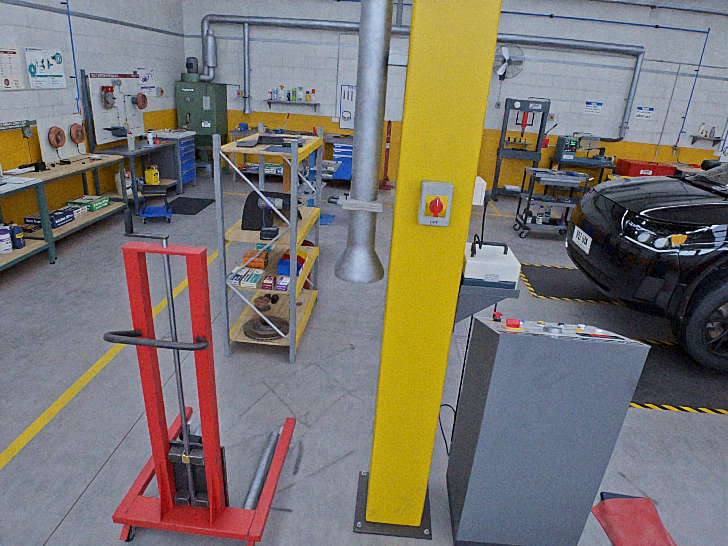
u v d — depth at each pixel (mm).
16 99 4616
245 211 3166
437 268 1598
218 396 2842
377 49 1425
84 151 5590
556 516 1881
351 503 2182
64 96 5324
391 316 1679
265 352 3332
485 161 8660
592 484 1806
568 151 7942
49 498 2063
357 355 3380
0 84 4377
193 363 3142
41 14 4811
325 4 7849
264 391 2921
